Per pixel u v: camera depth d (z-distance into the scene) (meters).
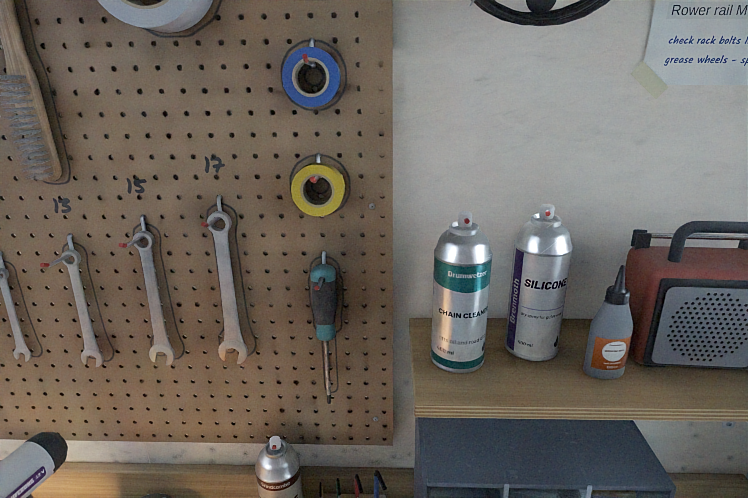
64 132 0.594
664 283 0.525
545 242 0.542
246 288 0.663
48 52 0.561
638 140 0.597
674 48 0.556
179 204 0.622
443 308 0.552
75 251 0.644
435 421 0.653
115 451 0.814
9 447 0.820
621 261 0.655
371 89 0.562
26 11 0.546
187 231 0.636
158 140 0.593
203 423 0.752
